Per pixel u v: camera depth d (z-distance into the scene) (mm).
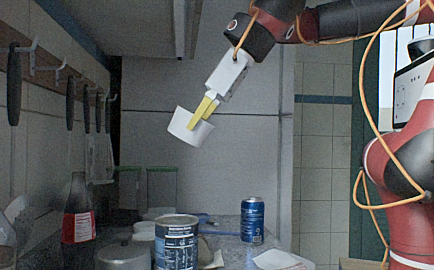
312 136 1847
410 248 682
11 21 469
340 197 1872
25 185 522
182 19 680
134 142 1102
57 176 657
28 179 531
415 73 715
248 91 1157
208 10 1136
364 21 696
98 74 964
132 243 573
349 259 921
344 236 1876
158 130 1113
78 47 774
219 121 1143
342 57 1875
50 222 626
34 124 549
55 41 633
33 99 544
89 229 554
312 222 1849
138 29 808
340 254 1873
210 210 1139
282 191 1176
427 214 672
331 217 1865
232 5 1148
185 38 871
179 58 1012
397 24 657
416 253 673
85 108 709
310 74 1845
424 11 671
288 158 1178
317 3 1852
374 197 1906
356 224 1880
